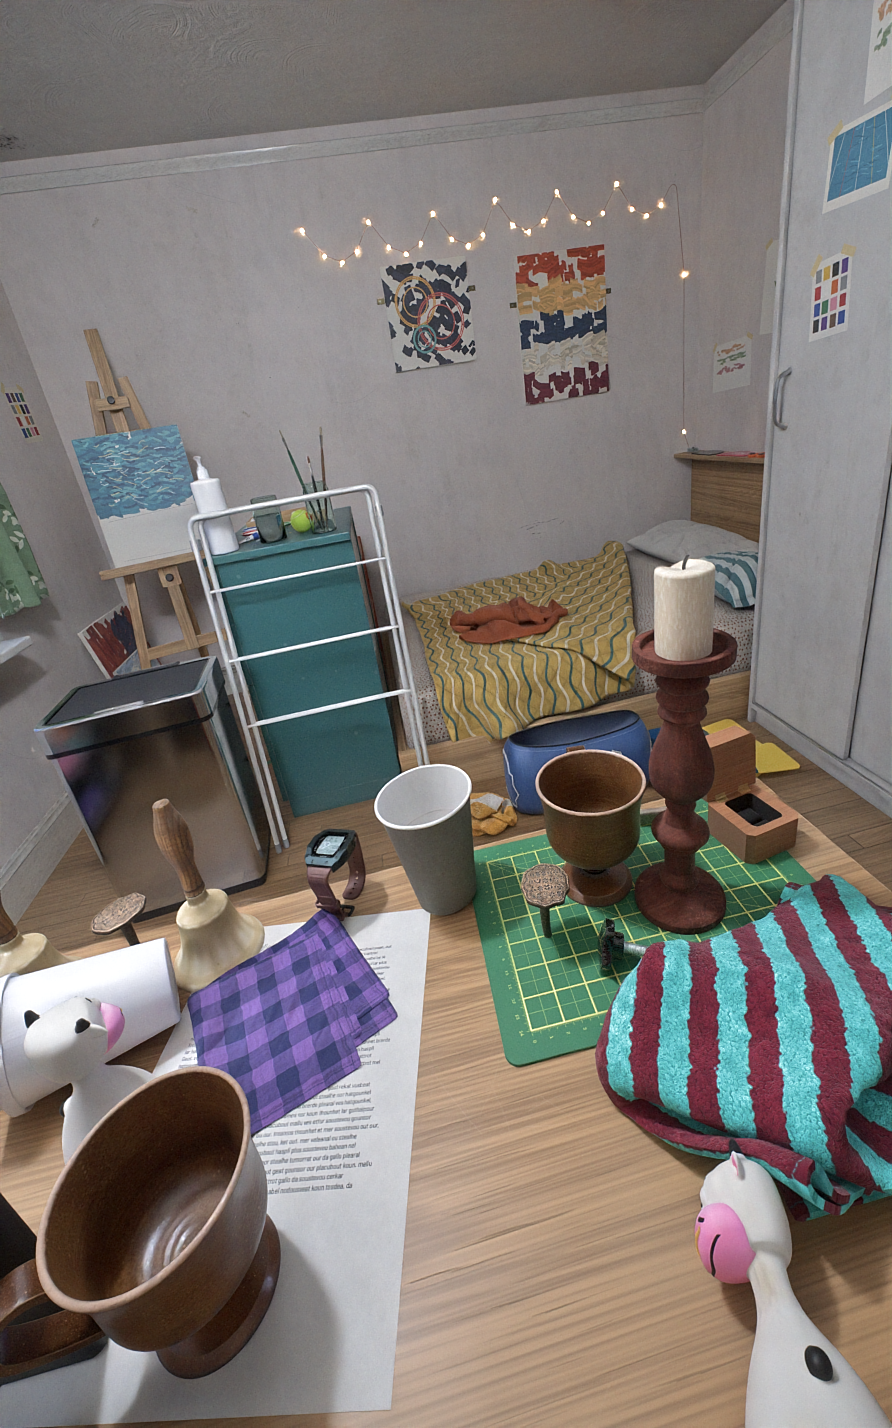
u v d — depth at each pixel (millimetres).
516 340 2824
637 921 484
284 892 1703
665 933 469
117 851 1585
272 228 2489
